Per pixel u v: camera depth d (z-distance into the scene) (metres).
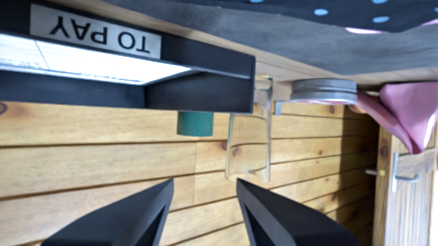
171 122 0.552
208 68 0.184
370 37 0.150
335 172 1.055
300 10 0.113
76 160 0.437
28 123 0.393
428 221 1.480
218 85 0.256
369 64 0.220
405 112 0.317
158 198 0.107
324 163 0.991
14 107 0.381
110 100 0.439
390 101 0.321
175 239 0.573
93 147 0.453
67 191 0.432
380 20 0.116
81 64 0.266
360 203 1.239
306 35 0.153
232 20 0.136
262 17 0.129
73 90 0.404
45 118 0.406
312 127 0.920
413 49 0.170
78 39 0.132
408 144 0.325
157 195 0.105
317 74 0.285
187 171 0.584
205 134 0.442
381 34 0.144
